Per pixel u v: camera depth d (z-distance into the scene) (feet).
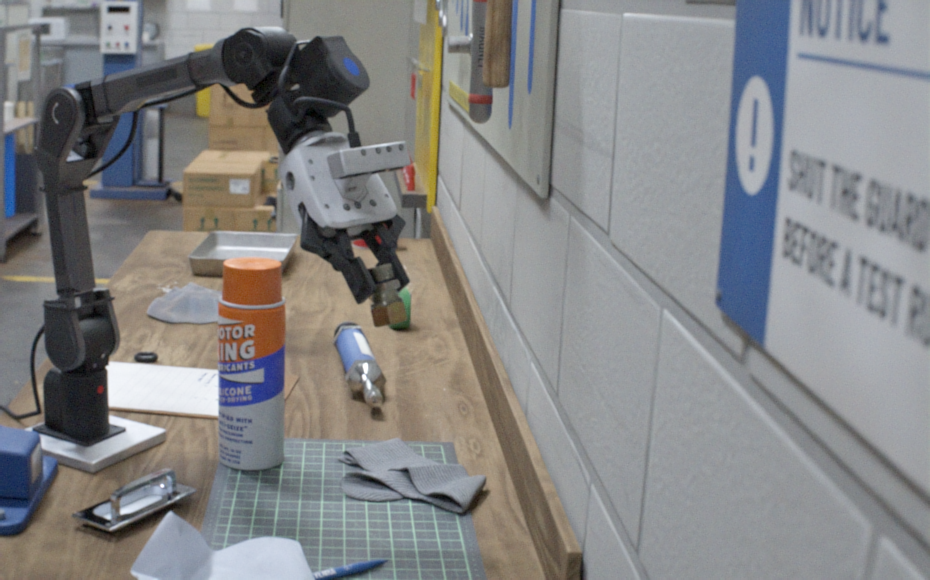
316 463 5.189
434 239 9.795
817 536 1.971
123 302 7.733
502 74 5.053
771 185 2.235
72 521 4.462
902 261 1.669
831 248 1.938
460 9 8.408
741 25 2.417
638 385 3.288
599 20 3.914
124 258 23.419
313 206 4.294
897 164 1.690
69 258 5.035
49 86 49.819
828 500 1.935
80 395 5.106
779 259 2.184
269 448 5.071
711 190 2.664
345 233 4.335
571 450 4.194
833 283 1.925
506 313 5.939
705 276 2.695
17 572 4.005
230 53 4.492
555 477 4.478
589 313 3.975
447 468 5.053
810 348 2.017
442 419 5.872
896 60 1.691
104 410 5.188
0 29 21.642
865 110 1.805
